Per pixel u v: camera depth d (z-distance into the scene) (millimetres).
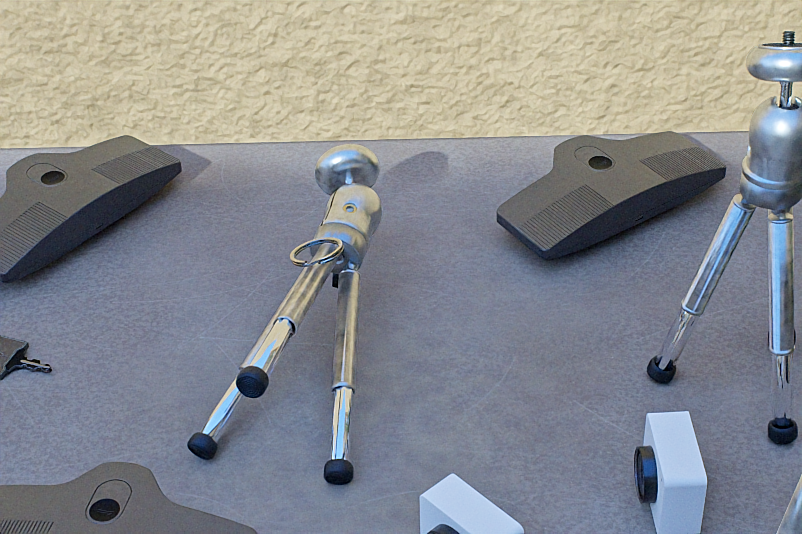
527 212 930
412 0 1084
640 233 955
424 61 1116
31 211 934
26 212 934
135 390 856
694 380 850
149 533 729
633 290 912
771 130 726
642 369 858
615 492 787
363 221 870
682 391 844
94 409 845
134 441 825
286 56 1113
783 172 738
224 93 1133
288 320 787
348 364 822
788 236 757
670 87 1131
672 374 844
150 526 733
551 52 1112
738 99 1137
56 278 935
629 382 850
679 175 946
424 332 888
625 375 855
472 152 1029
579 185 939
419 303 908
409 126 1152
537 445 815
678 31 1101
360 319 898
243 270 937
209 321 900
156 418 838
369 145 1038
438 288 918
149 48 1108
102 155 981
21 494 755
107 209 951
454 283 922
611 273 925
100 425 835
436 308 904
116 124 1150
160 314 906
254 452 816
